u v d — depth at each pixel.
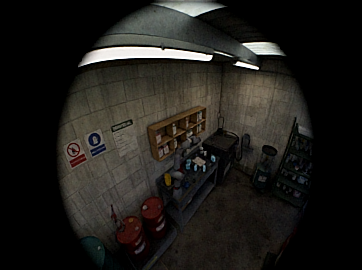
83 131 1.140
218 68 2.884
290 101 2.257
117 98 1.333
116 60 1.193
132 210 1.984
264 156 3.116
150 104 1.712
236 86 2.969
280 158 2.832
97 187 1.415
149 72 1.550
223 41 0.953
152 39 0.483
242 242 2.175
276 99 2.452
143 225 2.309
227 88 3.148
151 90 1.658
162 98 1.847
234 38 1.082
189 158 2.866
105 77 1.161
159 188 2.310
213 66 2.688
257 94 2.700
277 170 2.984
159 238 2.075
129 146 1.633
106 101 1.246
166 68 1.738
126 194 1.805
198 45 0.716
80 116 1.081
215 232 2.384
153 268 1.913
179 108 2.207
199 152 3.055
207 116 3.105
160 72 1.681
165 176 2.210
